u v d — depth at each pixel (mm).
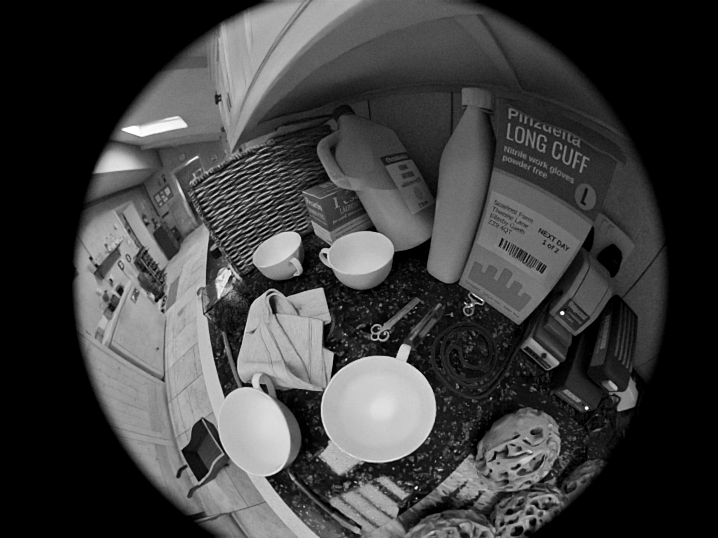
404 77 190
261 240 363
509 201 156
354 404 179
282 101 237
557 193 100
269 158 278
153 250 2062
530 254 166
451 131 266
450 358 218
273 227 372
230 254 319
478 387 179
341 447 110
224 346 249
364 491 108
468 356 215
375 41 65
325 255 385
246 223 313
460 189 180
